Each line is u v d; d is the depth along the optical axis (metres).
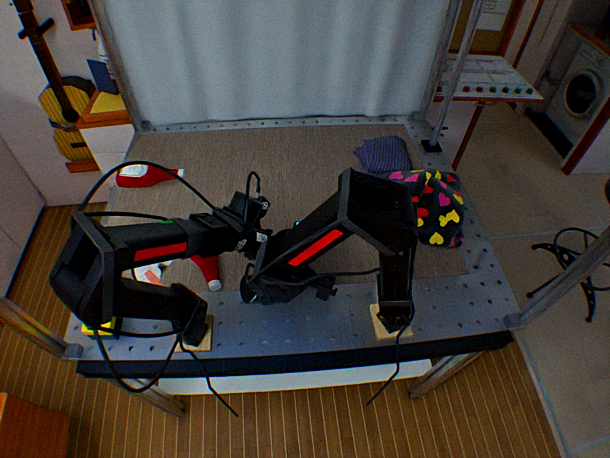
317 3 0.980
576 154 2.314
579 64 2.388
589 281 1.531
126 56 1.034
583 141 2.234
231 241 0.636
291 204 1.005
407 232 0.452
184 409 1.398
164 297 0.553
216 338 0.749
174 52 1.046
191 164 1.108
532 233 2.072
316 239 0.505
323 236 0.498
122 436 1.314
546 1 2.373
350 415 1.415
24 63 1.388
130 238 0.440
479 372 1.530
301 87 1.200
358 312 0.798
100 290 0.398
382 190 0.495
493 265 0.887
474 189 2.311
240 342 0.746
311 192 1.038
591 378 1.481
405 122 1.288
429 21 1.038
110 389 1.438
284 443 1.338
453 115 1.934
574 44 2.363
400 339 0.757
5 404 0.754
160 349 0.727
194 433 1.347
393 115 1.376
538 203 2.244
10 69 1.393
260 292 0.652
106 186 2.067
